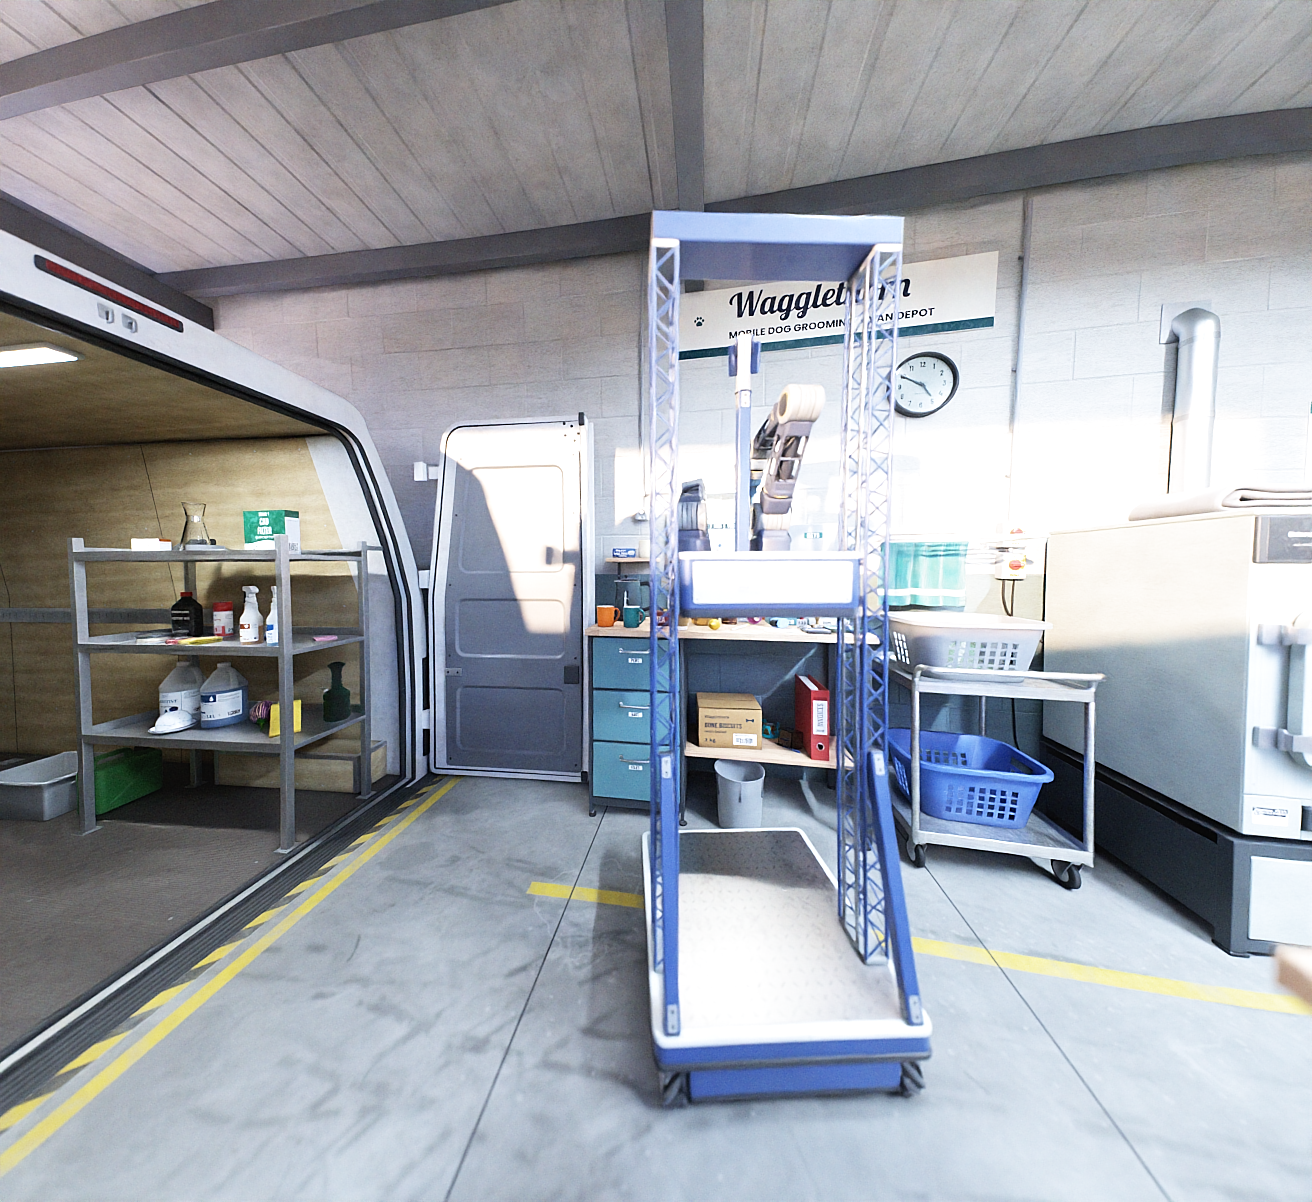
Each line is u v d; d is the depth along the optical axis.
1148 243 1.799
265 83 1.500
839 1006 0.893
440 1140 0.829
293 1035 1.014
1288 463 1.755
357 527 2.133
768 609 0.933
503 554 2.077
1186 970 1.182
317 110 1.582
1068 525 1.885
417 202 1.946
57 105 1.572
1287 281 1.731
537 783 2.090
